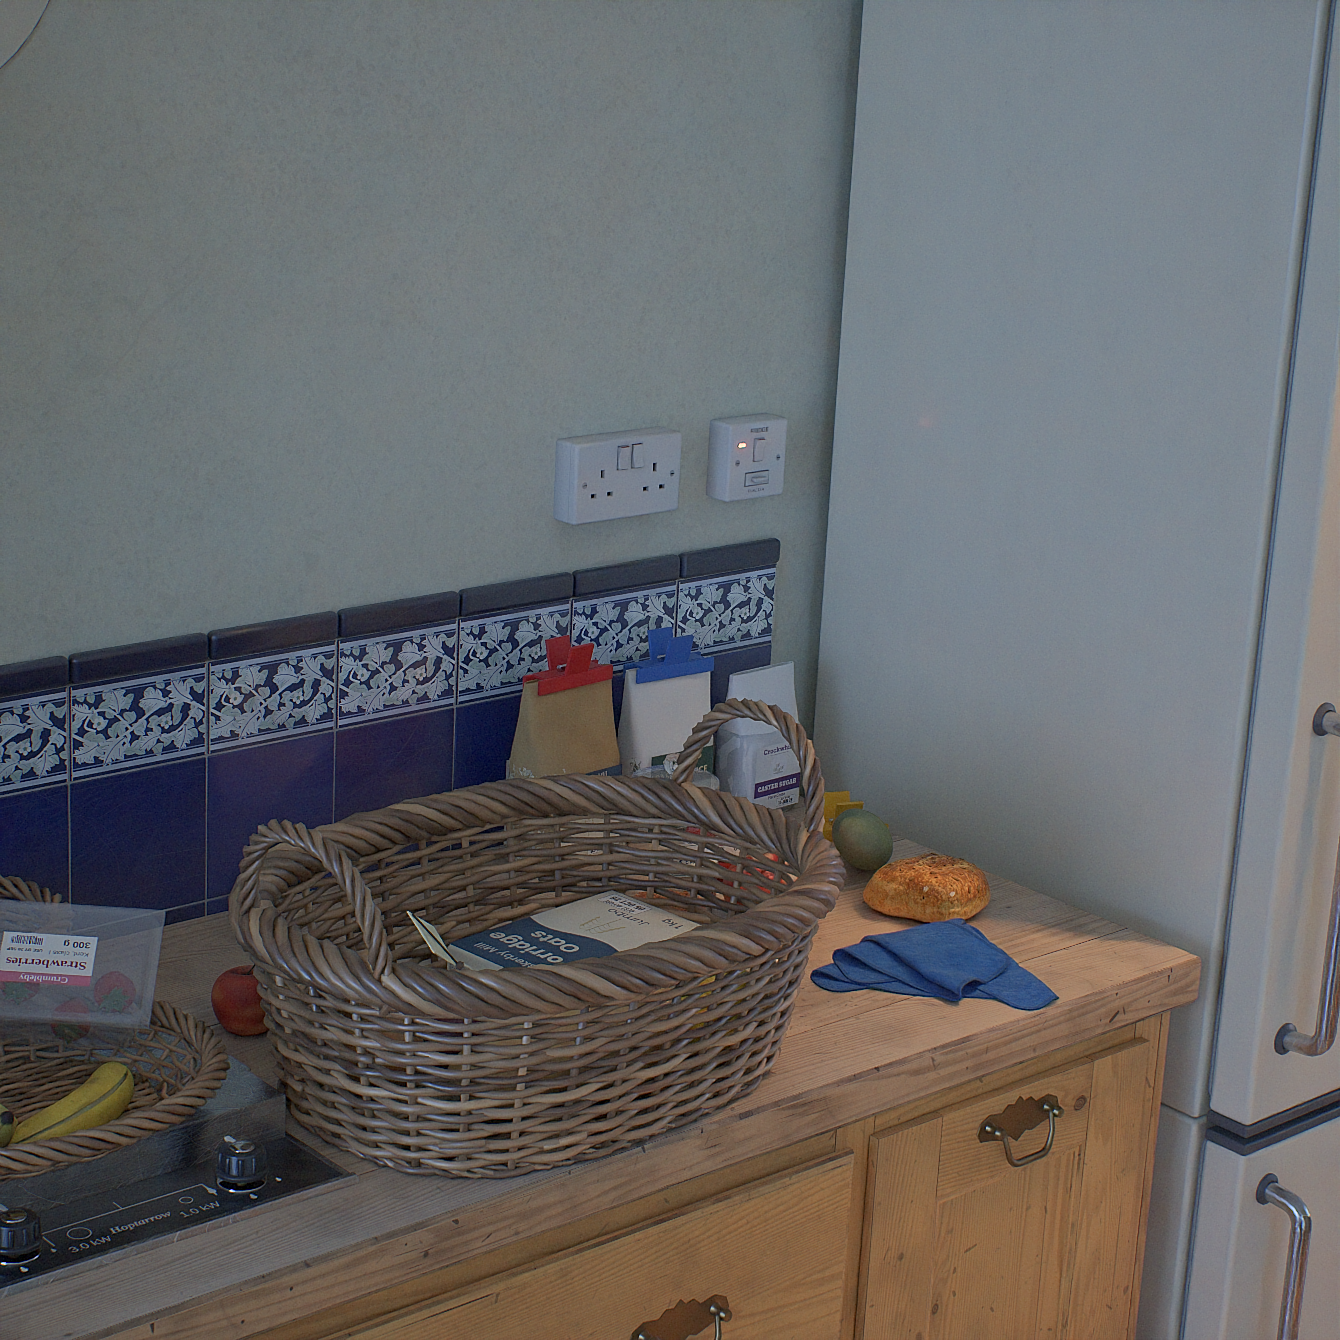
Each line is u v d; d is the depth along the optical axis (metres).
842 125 3.127
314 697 2.829
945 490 3.073
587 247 2.930
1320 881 2.868
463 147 2.794
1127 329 2.851
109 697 2.670
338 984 2.222
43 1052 2.356
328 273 2.726
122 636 2.673
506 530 2.952
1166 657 2.878
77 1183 2.208
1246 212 2.721
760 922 2.351
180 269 2.616
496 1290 2.303
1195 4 2.729
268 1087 2.335
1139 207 2.817
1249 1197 2.927
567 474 2.961
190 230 2.613
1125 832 2.954
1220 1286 2.951
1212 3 2.714
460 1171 2.288
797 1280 2.552
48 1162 2.105
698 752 2.659
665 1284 2.436
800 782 3.345
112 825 2.707
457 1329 2.283
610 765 2.977
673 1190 2.445
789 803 3.181
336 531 2.808
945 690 3.119
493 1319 2.307
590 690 2.964
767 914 2.361
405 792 2.938
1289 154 2.674
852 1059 2.557
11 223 2.492
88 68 2.504
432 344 2.829
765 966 2.396
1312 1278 3.050
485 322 2.866
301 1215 2.221
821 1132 2.514
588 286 2.944
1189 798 2.883
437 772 2.960
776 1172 2.530
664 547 3.107
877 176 3.079
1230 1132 2.928
